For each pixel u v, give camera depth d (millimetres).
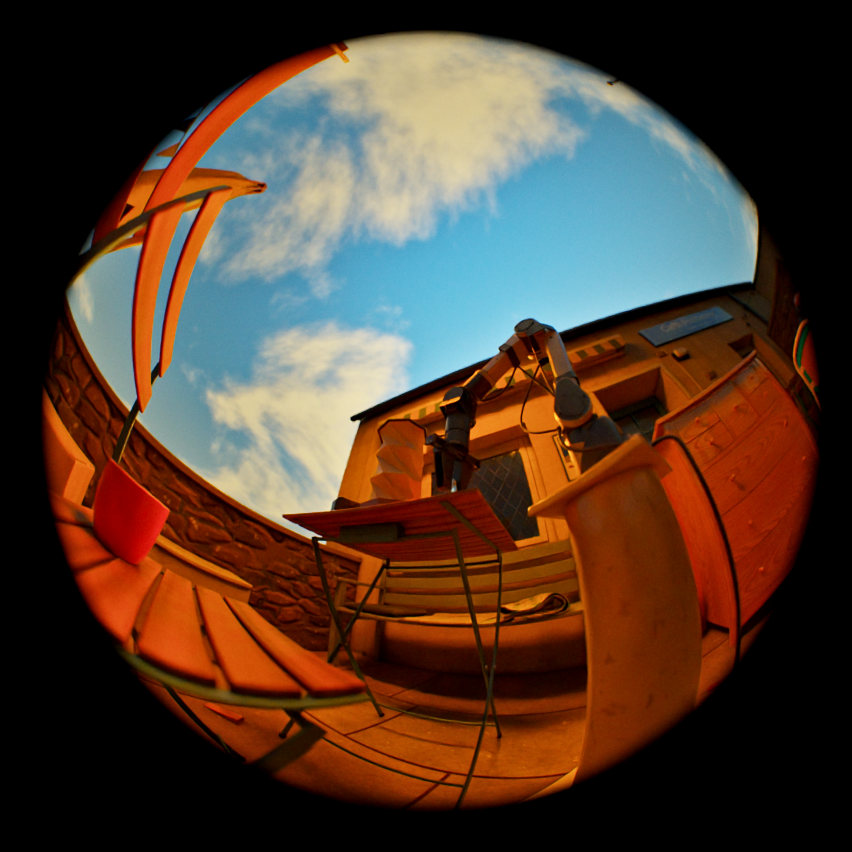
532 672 701
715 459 422
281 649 120
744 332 768
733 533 235
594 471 194
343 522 515
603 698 57
